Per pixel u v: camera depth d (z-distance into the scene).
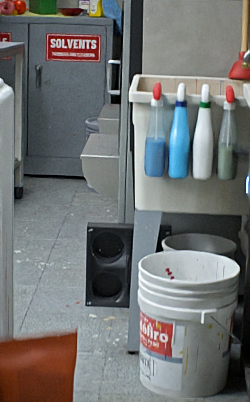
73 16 5.340
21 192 5.007
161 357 2.801
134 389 2.860
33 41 5.296
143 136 2.948
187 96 2.893
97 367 3.006
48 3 5.386
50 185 5.316
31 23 5.290
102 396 2.806
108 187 3.614
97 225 3.471
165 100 2.898
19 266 3.943
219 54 3.360
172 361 2.788
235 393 2.852
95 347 3.160
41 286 3.718
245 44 3.302
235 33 3.343
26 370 0.794
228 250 3.273
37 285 3.729
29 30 5.284
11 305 2.355
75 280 3.800
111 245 3.529
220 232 3.514
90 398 2.791
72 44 5.292
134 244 3.033
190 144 2.947
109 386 2.875
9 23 5.278
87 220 4.653
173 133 2.863
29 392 0.795
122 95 3.413
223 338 2.813
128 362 3.051
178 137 2.851
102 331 3.297
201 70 3.376
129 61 3.386
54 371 0.803
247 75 3.270
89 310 3.487
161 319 2.773
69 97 5.360
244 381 2.936
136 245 3.034
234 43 3.351
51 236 4.373
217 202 2.993
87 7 5.402
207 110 2.864
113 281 3.560
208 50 3.360
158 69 3.384
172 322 2.758
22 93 4.873
